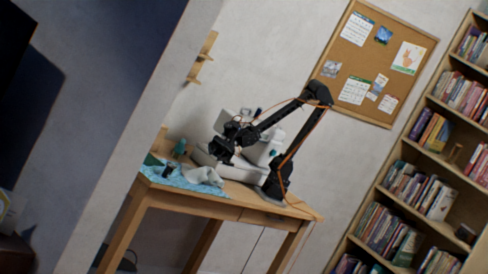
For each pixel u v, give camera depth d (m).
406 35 5.849
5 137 3.862
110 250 4.326
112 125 3.502
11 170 3.803
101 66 3.592
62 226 3.570
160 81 3.465
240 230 5.730
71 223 3.544
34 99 3.793
